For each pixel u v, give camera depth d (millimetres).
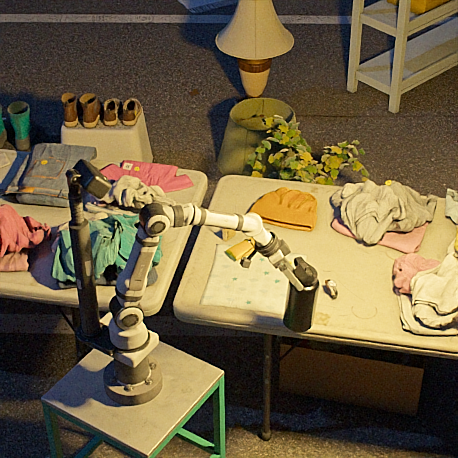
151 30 5928
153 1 6248
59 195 3452
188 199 3527
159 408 2819
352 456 3380
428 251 3285
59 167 3603
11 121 4818
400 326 3002
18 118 4787
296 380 3562
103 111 4598
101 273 3094
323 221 3419
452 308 2938
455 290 2956
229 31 4834
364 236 3271
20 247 3231
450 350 2935
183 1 6239
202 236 3358
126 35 5879
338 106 5212
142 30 5929
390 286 3147
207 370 2936
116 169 3672
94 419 2789
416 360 3732
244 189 3573
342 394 3544
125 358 2735
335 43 5776
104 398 2851
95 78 5471
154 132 5024
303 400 3584
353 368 3454
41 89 5380
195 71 5524
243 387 3637
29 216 3331
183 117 5137
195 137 4984
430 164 4776
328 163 4076
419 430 3468
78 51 5724
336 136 4981
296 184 3595
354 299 3100
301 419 3513
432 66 5194
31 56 5682
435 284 2987
